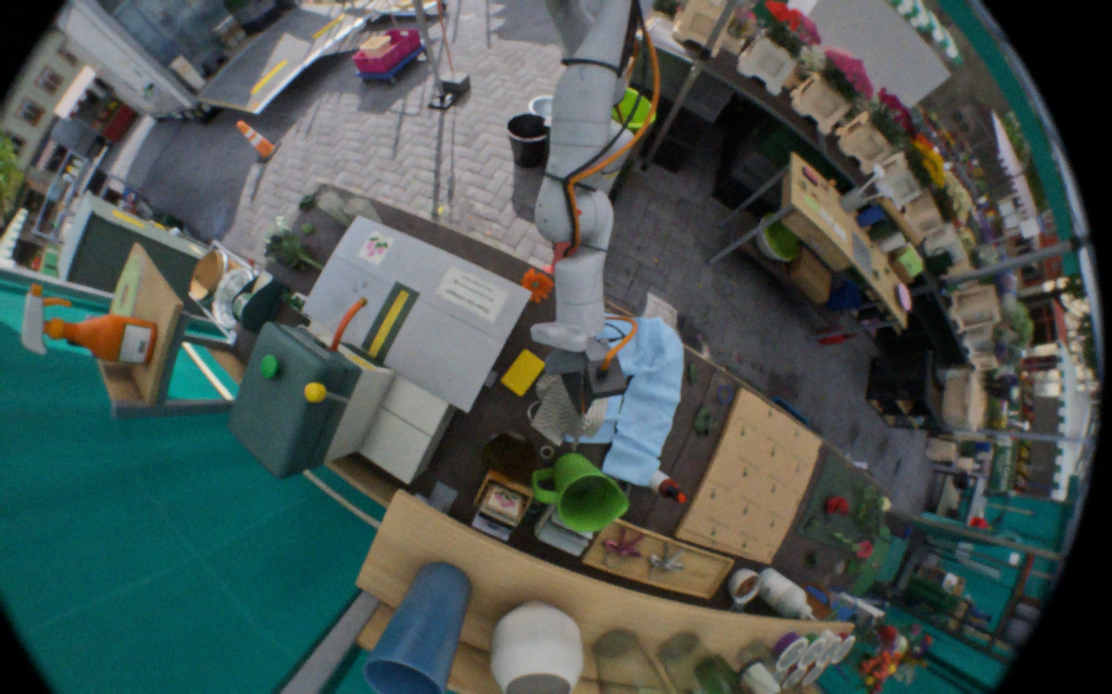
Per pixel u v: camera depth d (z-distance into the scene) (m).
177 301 0.263
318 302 0.558
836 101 0.642
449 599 0.225
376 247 0.570
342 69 1.914
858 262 0.819
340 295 0.559
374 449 0.529
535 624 0.216
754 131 1.222
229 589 0.263
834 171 0.888
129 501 0.219
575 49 0.228
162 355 0.256
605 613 0.274
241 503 0.451
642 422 0.651
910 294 0.910
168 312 0.256
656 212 1.676
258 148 1.642
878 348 1.584
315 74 1.933
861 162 0.787
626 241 1.650
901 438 1.482
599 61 0.174
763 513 0.604
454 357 0.545
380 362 0.537
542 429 0.647
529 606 0.248
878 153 0.671
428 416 0.537
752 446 0.626
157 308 0.257
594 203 0.303
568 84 0.200
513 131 1.539
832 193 0.861
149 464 0.314
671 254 1.644
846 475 0.620
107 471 0.203
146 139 2.104
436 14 2.034
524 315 0.680
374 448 0.529
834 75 0.553
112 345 0.172
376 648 0.146
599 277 0.353
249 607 0.266
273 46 1.450
